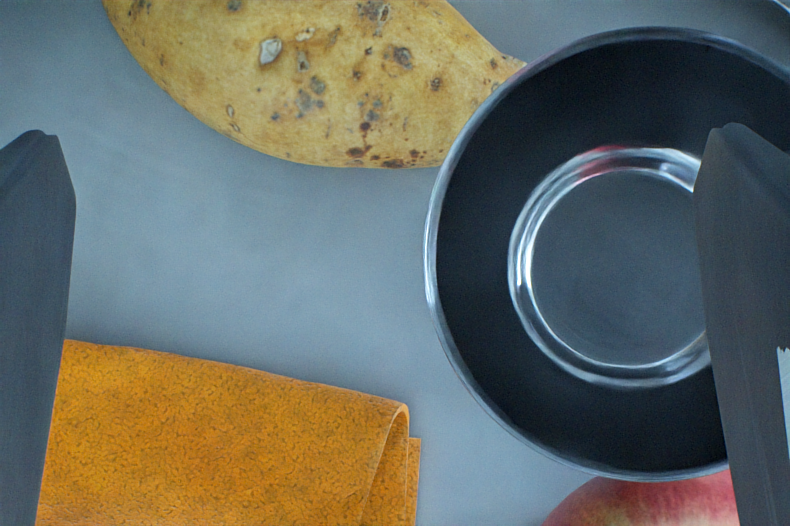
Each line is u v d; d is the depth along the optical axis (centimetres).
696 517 37.2
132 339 45.1
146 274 45.0
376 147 40.5
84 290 45.2
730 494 37.7
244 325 44.7
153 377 43.8
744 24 43.1
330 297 44.5
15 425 13.8
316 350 44.5
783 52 43.0
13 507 13.9
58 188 15.2
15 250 13.5
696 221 15.8
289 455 43.6
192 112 41.6
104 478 43.9
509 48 43.8
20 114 45.2
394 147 40.5
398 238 44.2
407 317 44.2
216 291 44.8
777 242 12.7
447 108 40.0
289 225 44.5
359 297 44.4
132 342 45.1
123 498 43.7
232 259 44.7
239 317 44.7
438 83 40.0
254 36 39.5
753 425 13.8
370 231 44.3
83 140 45.1
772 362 13.1
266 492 44.1
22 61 45.2
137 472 44.1
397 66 39.6
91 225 45.1
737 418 14.4
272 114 40.0
